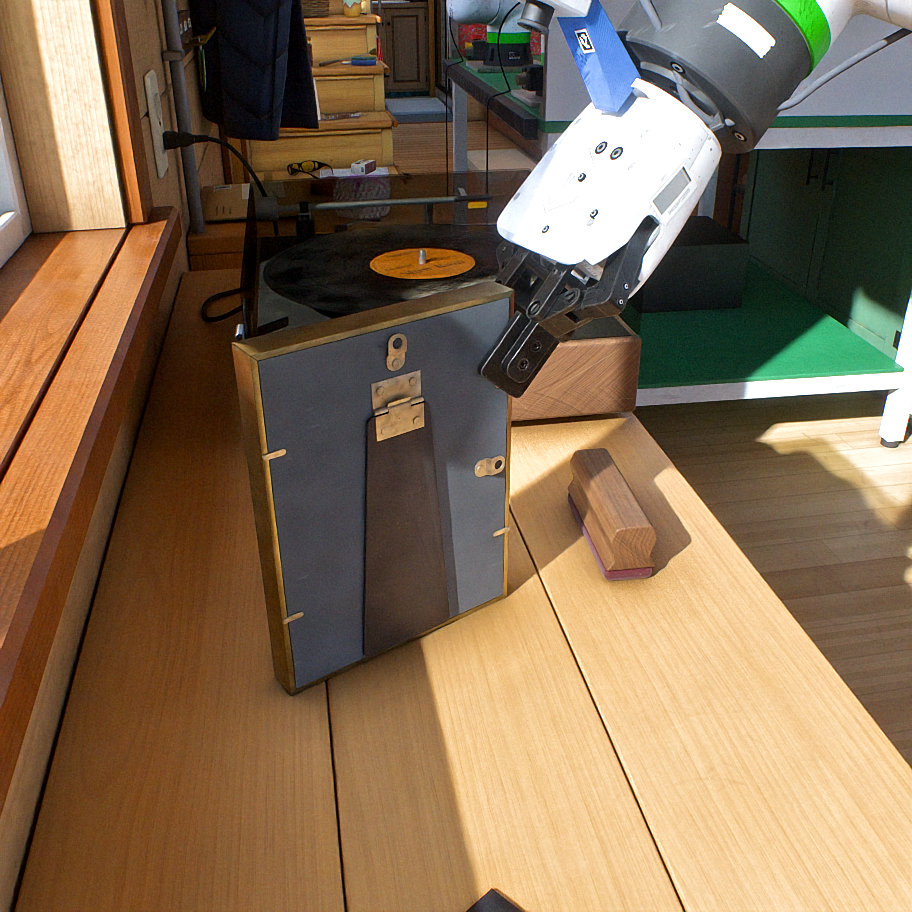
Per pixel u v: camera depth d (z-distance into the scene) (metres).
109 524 0.684
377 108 4.107
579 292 0.486
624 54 0.475
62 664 0.530
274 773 0.474
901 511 2.191
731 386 2.314
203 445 0.796
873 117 2.026
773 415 2.655
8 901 0.406
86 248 0.799
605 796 0.459
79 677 0.539
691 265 2.677
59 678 0.521
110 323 0.631
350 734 0.498
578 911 0.403
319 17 4.148
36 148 0.812
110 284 0.708
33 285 0.709
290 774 0.474
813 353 2.447
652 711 0.511
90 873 0.421
